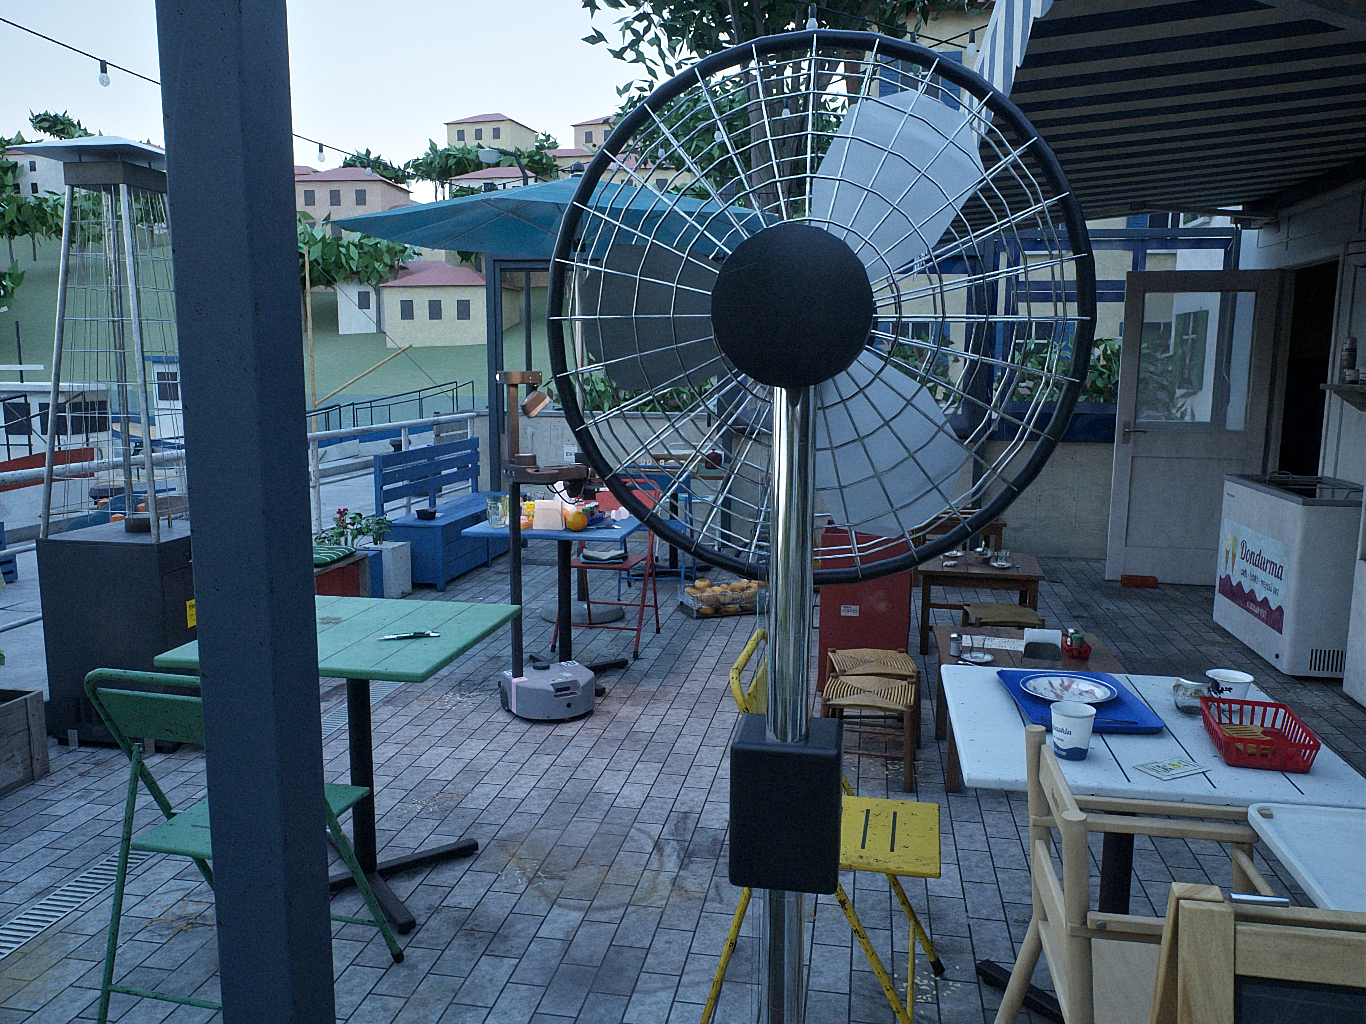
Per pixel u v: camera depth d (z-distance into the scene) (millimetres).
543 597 6442
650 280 1023
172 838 2205
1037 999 2347
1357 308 5473
